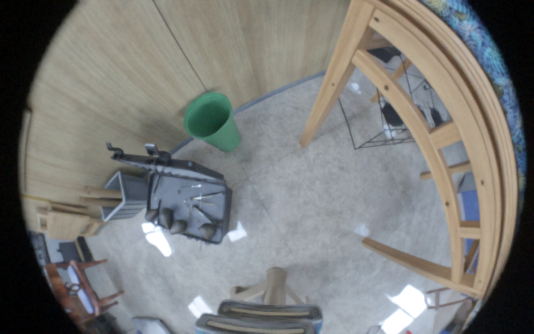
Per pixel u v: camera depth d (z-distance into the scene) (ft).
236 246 2.327
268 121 2.793
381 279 2.010
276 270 2.146
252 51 1.654
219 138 1.952
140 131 1.668
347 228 2.326
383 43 0.740
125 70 0.828
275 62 2.055
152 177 2.175
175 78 1.388
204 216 1.999
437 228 2.102
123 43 0.578
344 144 2.654
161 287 2.073
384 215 2.328
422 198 2.328
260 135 2.737
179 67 1.290
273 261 2.254
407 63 1.481
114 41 0.481
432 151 0.513
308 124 1.884
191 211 2.064
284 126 2.761
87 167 1.180
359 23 0.467
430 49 0.240
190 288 2.112
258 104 2.885
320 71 2.830
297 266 2.218
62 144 0.546
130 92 1.084
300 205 2.451
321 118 1.565
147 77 1.107
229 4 0.879
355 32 0.535
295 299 1.700
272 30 1.440
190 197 2.058
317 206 2.437
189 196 2.115
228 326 0.504
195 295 2.074
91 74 0.506
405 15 0.232
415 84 3.053
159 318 1.787
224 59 1.562
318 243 2.296
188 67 1.369
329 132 2.713
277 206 2.461
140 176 2.534
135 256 2.225
